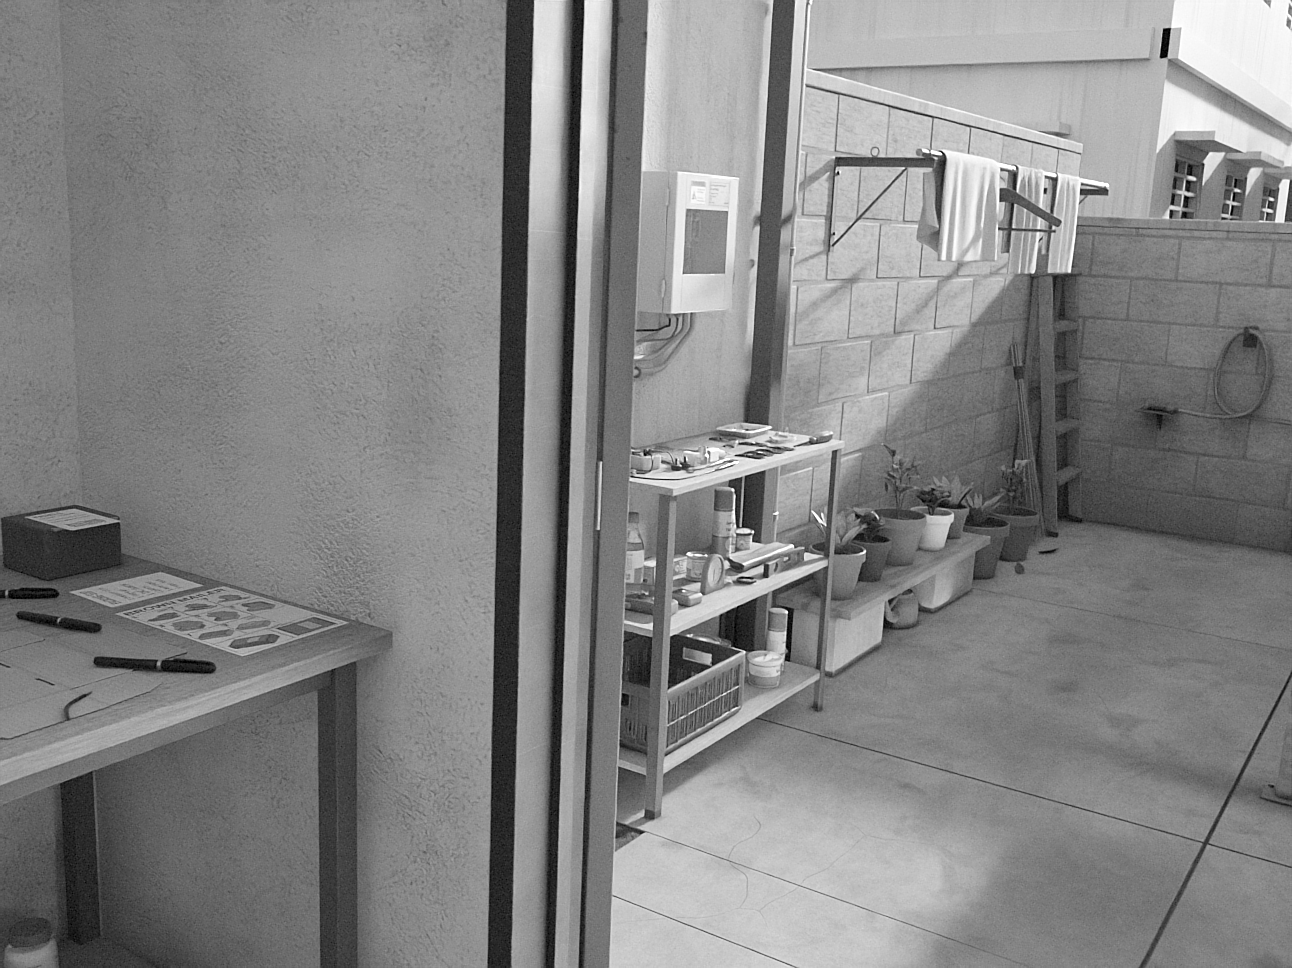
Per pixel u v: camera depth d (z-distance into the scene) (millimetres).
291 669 1496
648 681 3475
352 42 1552
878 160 3977
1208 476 6053
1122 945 2545
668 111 3223
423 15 1484
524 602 1540
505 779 1588
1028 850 2923
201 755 1933
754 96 3568
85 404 1969
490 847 1619
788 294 3741
